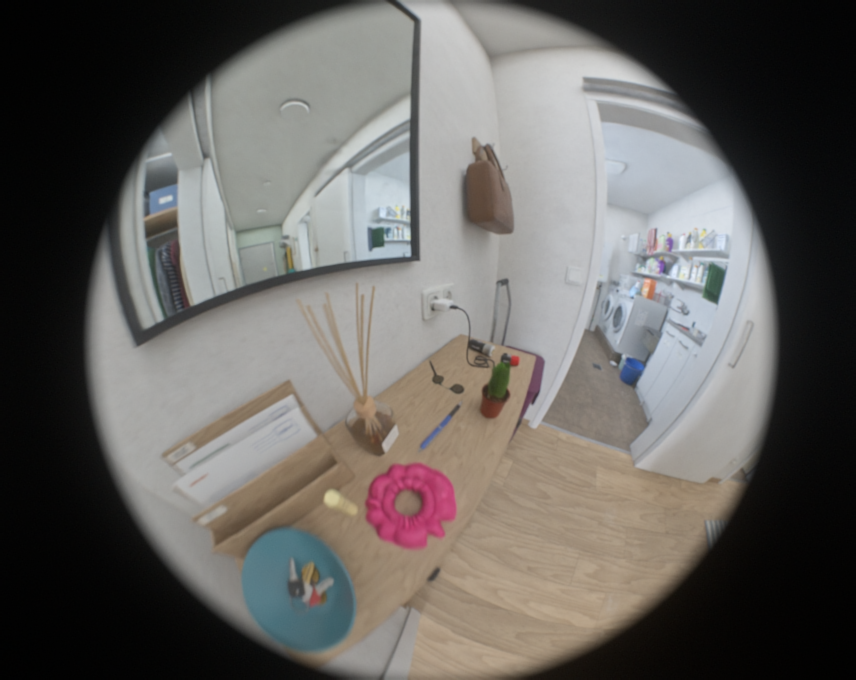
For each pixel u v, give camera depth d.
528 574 0.285
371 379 0.352
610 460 0.670
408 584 0.077
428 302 0.422
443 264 0.446
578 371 1.592
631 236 1.353
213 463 0.076
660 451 0.402
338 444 0.245
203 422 0.095
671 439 0.349
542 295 0.759
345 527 0.131
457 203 0.411
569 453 0.823
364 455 0.233
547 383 0.904
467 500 0.174
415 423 0.297
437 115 0.221
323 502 0.154
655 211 0.909
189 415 0.078
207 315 0.097
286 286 0.174
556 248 0.626
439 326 0.520
